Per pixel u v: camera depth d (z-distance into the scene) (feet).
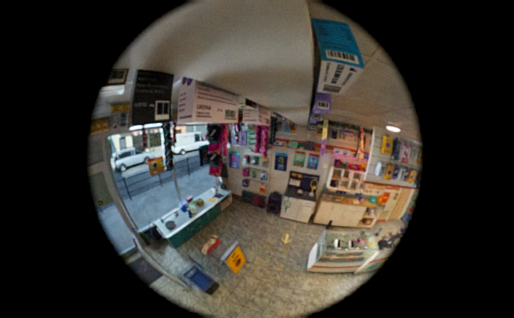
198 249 6.048
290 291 3.216
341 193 8.499
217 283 3.386
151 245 4.628
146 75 0.330
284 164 10.465
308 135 8.976
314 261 4.188
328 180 8.632
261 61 0.433
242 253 5.371
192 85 0.693
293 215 9.618
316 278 3.731
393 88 0.687
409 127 1.471
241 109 7.537
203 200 9.073
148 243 4.531
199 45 0.265
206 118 0.860
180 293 2.091
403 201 4.493
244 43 0.291
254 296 3.059
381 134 2.234
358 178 7.305
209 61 0.407
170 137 2.806
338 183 8.134
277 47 0.306
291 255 6.093
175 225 6.004
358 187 6.963
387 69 0.450
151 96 0.413
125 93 1.352
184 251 5.482
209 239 6.796
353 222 7.088
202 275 3.471
